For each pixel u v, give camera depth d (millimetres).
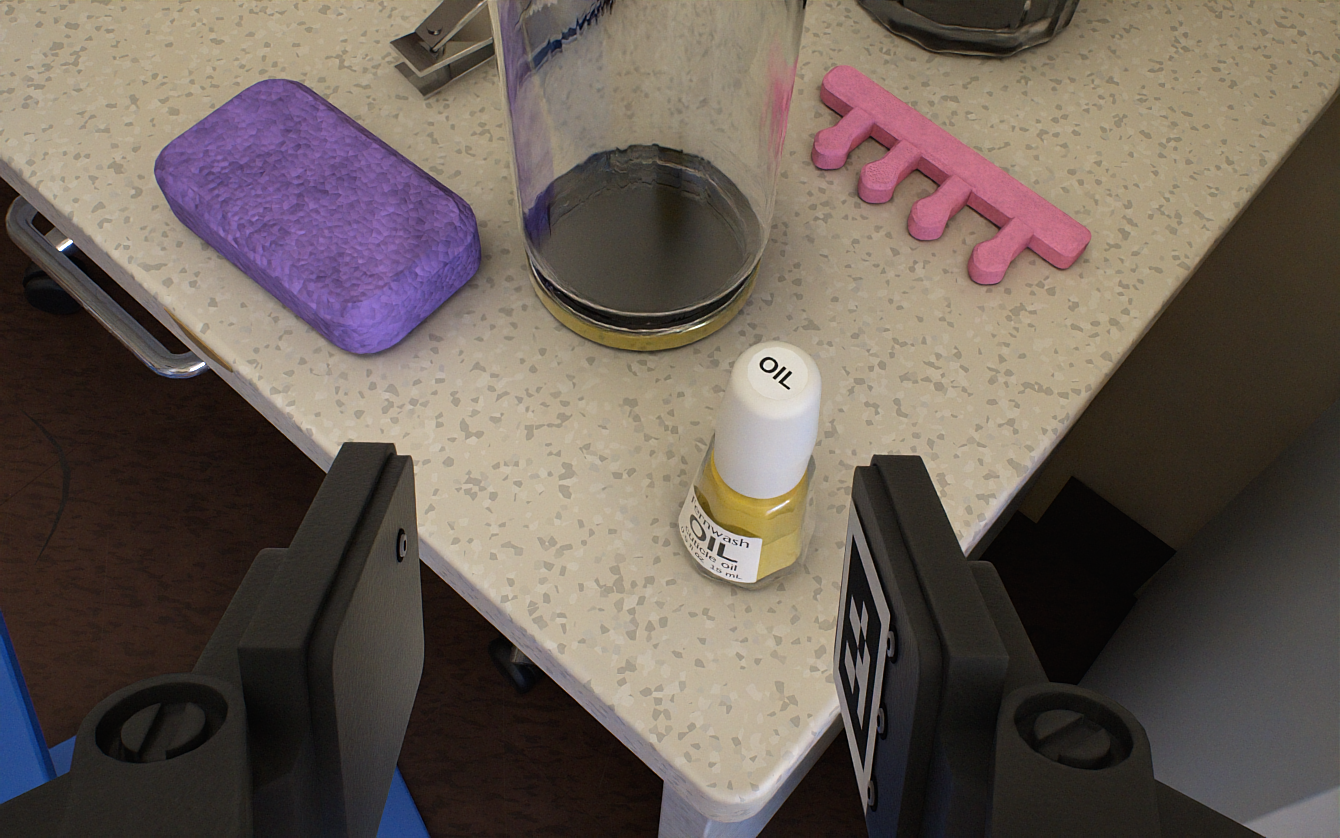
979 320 336
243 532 1028
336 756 104
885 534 121
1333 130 623
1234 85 388
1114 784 91
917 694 104
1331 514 509
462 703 967
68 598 990
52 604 987
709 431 314
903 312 336
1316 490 582
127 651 971
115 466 1051
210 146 323
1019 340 334
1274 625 459
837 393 322
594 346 324
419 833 904
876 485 130
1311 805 295
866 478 132
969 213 355
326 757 104
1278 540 580
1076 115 377
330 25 377
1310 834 305
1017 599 1040
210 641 110
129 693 95
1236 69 392
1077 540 1041
